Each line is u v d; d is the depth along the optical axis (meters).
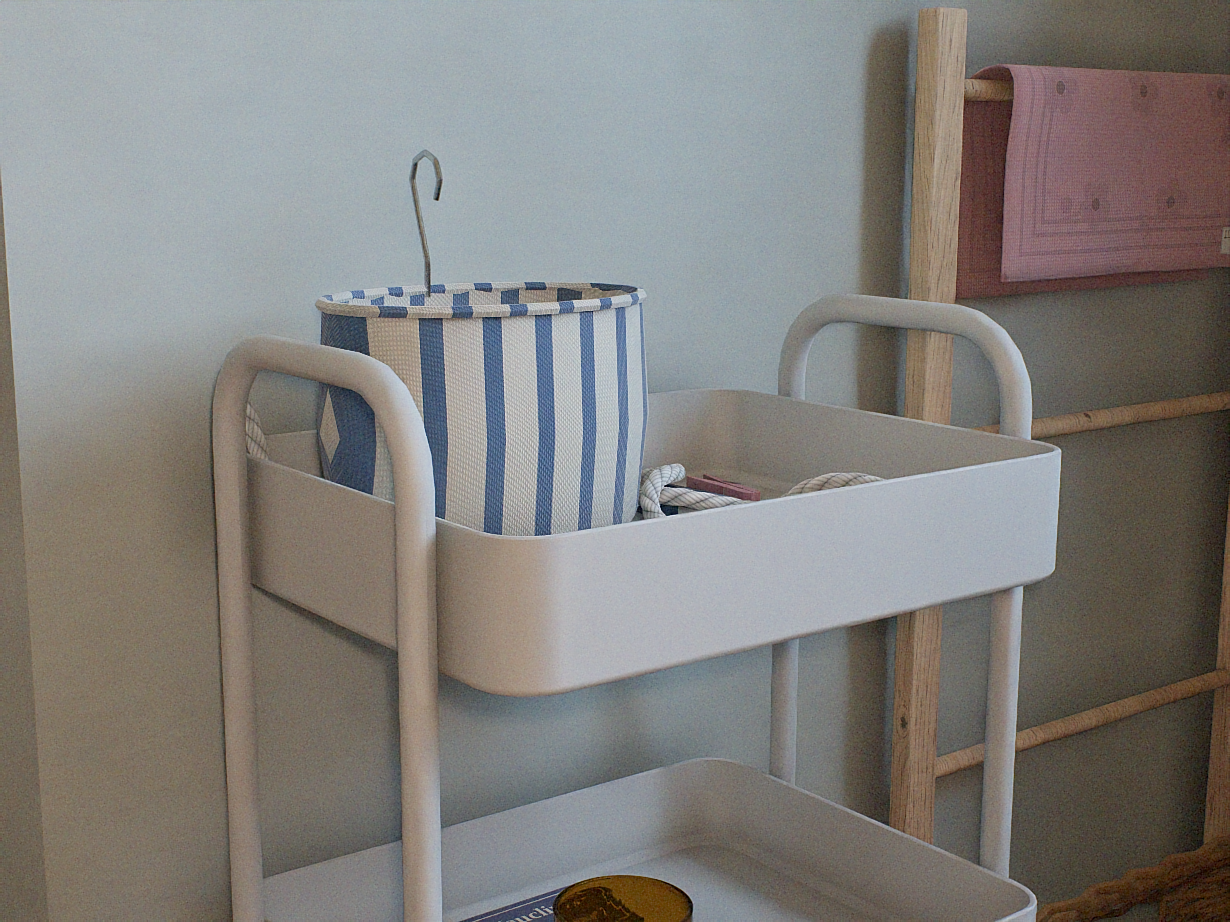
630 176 1.185
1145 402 1.591
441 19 1.075
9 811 1.047
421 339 0.896
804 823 1.210
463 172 1.102
